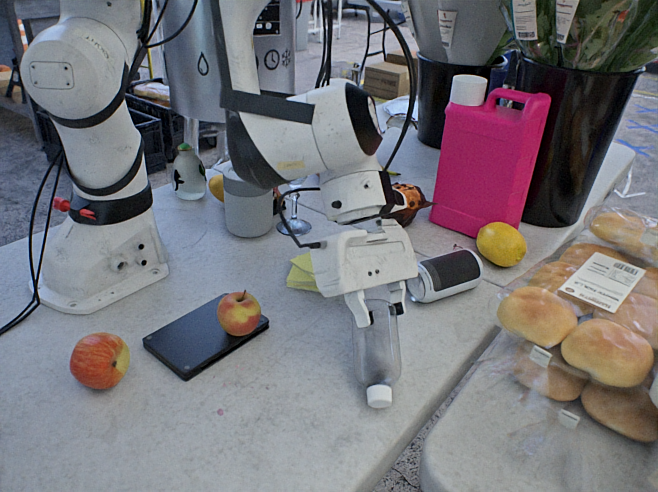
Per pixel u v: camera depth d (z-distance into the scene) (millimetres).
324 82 679
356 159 641
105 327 777
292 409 663
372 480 613
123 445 608
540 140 926
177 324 765
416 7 1319
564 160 1003
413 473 1441
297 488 571
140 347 745
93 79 661
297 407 666
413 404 678
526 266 964
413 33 1364
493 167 954
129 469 582
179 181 1104
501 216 980
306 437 628
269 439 623
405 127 715
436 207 1061
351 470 593
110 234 819
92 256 802
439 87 1348
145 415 645
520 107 1021
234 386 691
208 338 742
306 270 875
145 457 596
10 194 2721
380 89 4422
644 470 608
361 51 6003
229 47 606
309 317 816
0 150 3198
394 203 724
